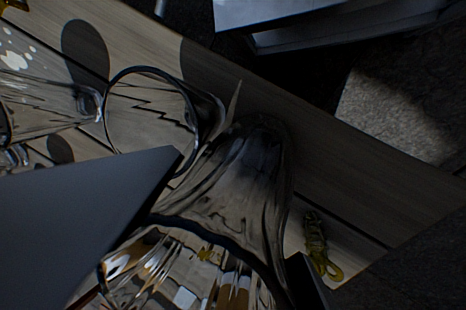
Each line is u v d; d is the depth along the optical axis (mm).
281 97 213
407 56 568
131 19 235
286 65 663
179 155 60
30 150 384
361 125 655
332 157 217
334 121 205
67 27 266
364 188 218
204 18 693
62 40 276
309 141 219
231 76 222
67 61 286
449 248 706
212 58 221
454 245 699
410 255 753
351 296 894
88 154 339
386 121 631
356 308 907
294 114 215
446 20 446
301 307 60
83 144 335
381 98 615
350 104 645
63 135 342
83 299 622
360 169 213
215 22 326
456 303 765
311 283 63
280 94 212
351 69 613
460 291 746
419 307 813
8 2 258
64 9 258
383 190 213
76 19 258
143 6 745
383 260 791
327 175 226
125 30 242
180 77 241
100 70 273
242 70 216
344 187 224
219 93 232
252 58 578
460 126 588
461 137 596
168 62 239
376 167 207
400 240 226
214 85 231
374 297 860
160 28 228
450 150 612
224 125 244
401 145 642
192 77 236
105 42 256
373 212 224
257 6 301
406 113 610
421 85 580
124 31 243
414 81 581
